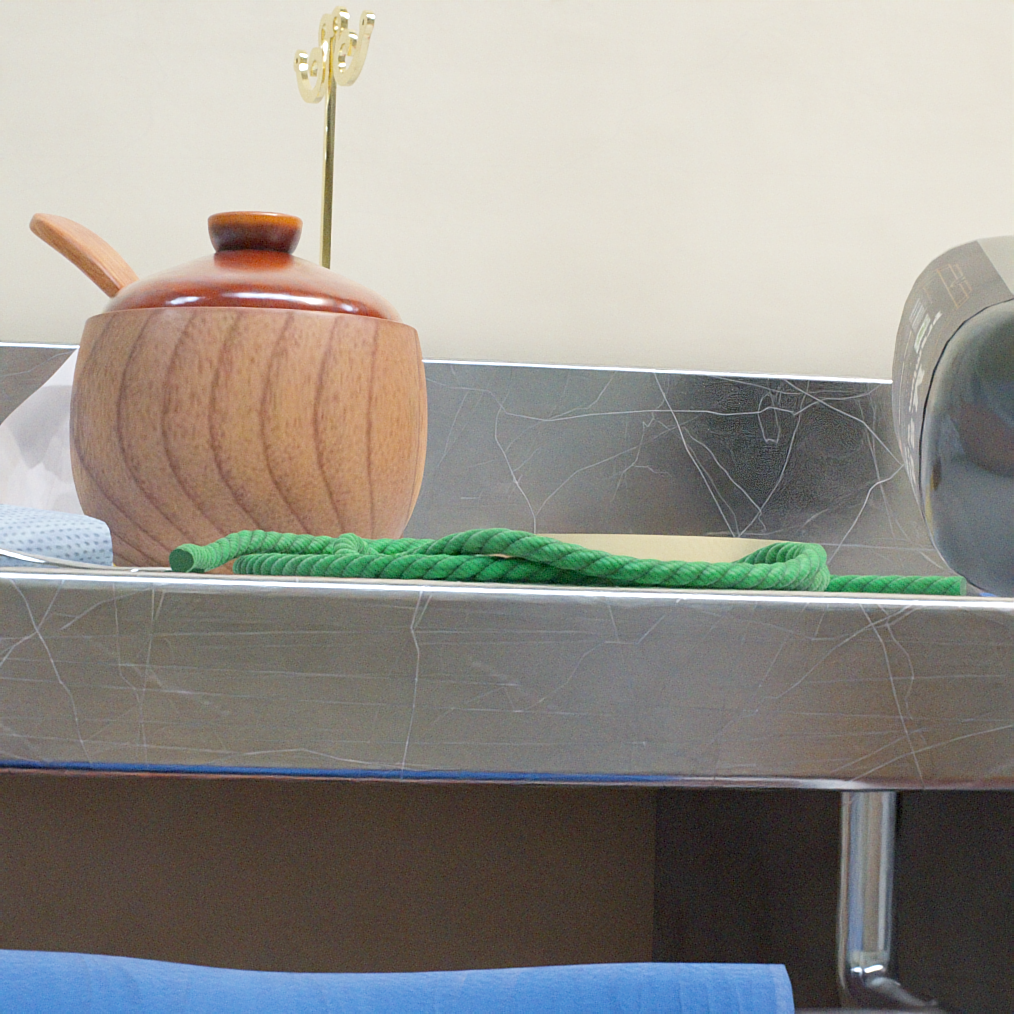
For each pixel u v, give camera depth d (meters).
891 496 1.083
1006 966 0.655
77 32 1.061
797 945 0.829
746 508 1.073
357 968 1.064
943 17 1.117
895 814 0.598
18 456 0.879
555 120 1.089
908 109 1.113
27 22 1.058
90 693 0.557
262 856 1.060
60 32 1.059
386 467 0.765
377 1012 0.511
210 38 1.069
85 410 0.767
